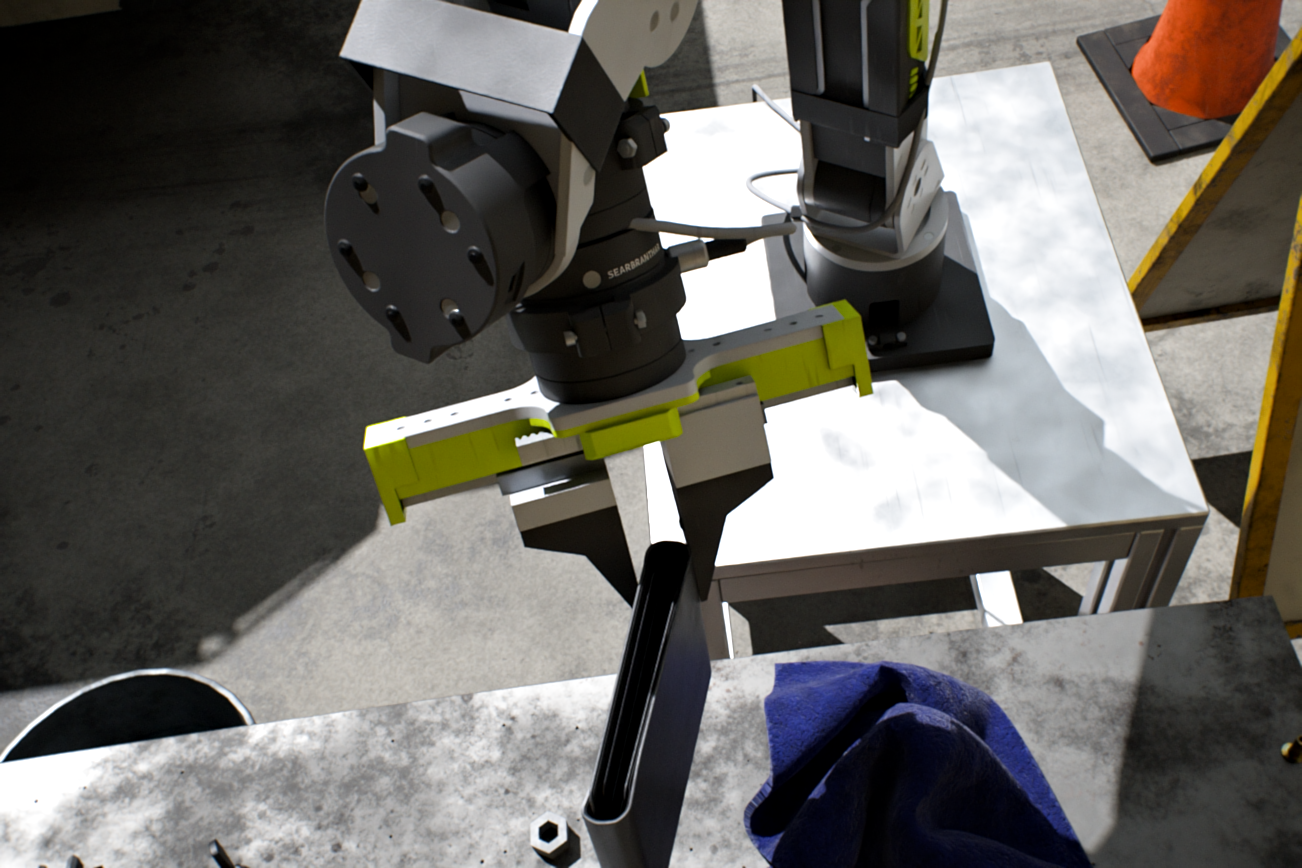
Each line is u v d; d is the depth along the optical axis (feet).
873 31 2.255
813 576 2.835
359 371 6.101
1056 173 3.279
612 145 1.441
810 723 2.063
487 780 2.213
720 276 3.196
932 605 5.191
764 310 3.125
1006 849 1.928
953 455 2.856
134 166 6.978
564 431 1.548
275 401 6.047
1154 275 4.629
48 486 5.896
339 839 2.184
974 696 2.163
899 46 2.263
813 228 2.864
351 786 2.230
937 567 2.845
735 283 3.179
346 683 5.236
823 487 2.840
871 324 3.011
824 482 2.847
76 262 6.632
